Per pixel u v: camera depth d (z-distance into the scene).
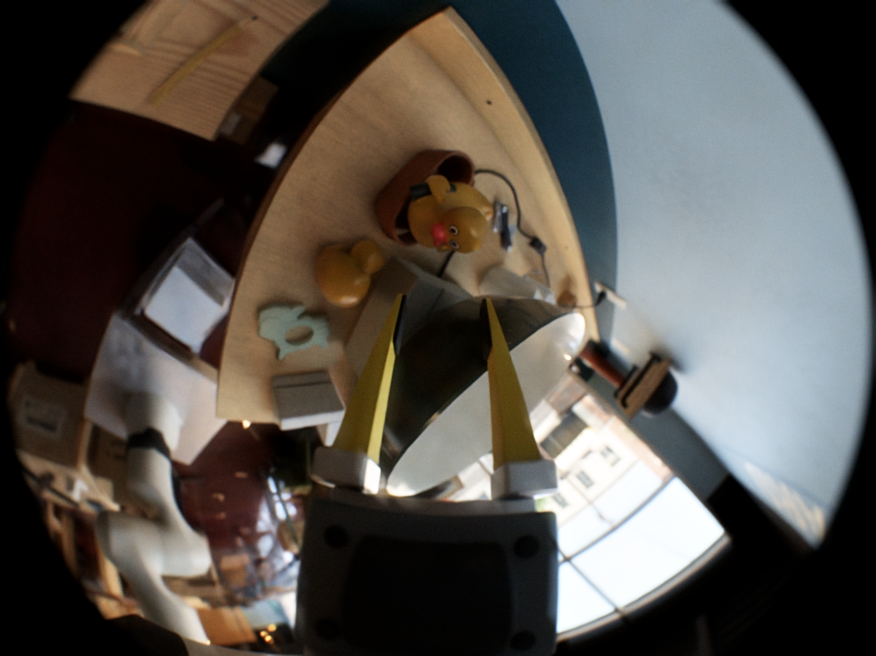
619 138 0.159
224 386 0.271
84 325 0.321
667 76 0.055
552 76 0.137
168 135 0.332
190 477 1.189
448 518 0.050
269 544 2.989
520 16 0.080
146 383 0.278
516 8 0.073
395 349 0.112
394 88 0.183
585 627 0.988
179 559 0.132
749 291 0.135
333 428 0.340
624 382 1.259
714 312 0.237
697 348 0.375
